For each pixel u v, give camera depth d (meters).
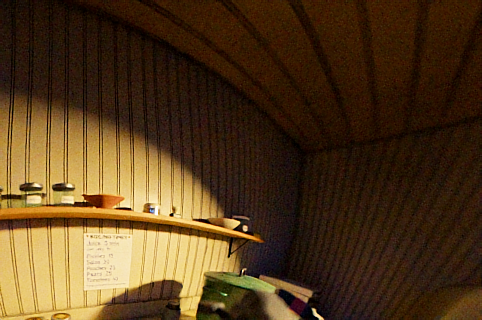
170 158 0.585
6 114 0.342
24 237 0.642
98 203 0.553
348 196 0.541
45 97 0.327
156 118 0.451
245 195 0.778
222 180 0.695
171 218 0.586
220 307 0.351
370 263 0.573
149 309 0.977
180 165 0.613
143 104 0.399
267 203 0.852
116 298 0.903
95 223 0.687
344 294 0.814
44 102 0.340
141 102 0.392
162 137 0.515
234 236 0.833
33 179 0.530
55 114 0.383
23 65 0.221
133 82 0.323
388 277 0.481
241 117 0.461
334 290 0.893
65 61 0.235
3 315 0.780
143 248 0.806
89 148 0.503
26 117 0.368
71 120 0.412
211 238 0.878
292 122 0.416
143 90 0.352
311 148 0.553
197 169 0.637
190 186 0.684
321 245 0.900
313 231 0.921
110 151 0.526
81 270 0.779
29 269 0.713
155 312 1.001
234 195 0.763
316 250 0.959
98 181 0.593
